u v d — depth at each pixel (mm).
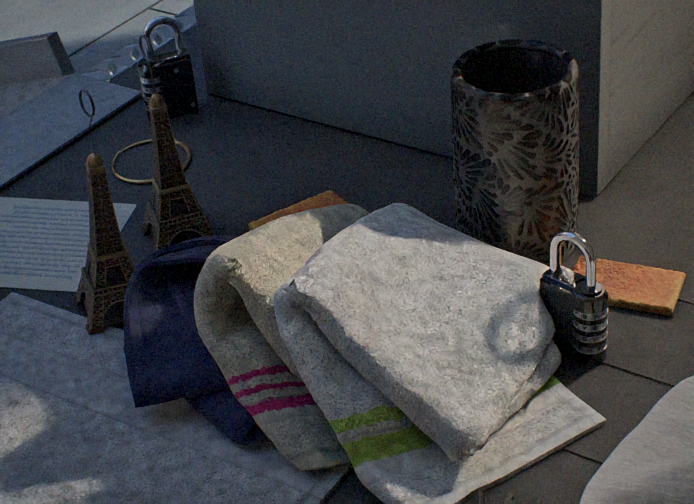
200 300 934
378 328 908
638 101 1171
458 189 1067
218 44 1305
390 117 1231
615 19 1085
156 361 965
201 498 898
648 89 1183
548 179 1030
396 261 969
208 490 903
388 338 907
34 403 988
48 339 1047
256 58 1286
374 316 916
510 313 960
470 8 1122
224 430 934
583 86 1099
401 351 904
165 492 905
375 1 1173
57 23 2891
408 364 895
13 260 1143
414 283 964
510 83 1076
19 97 1387
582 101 1107
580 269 1060
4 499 911
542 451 906
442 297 963
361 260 955
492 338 945
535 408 940
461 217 1076
